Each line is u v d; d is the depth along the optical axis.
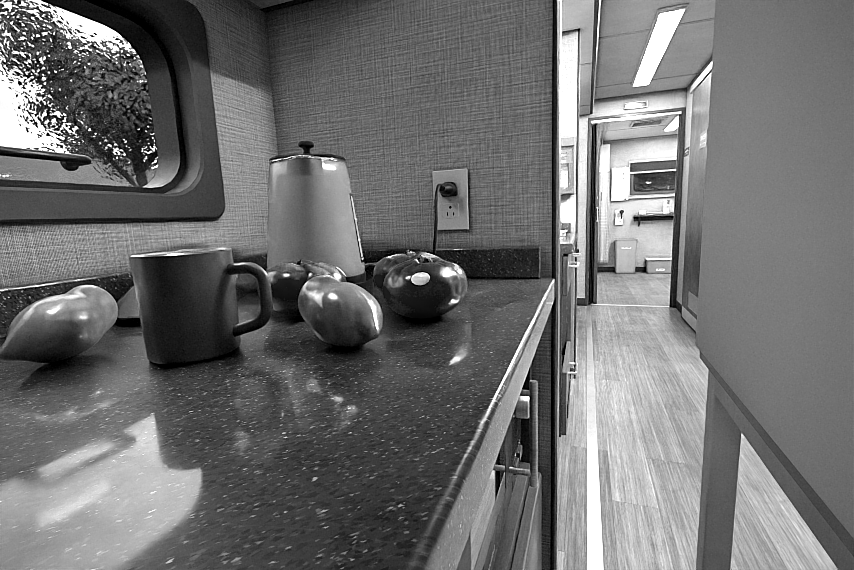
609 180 7.117
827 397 0.285
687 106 4.088
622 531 1.379
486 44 0.761
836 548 0.300
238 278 0.725
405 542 0.155
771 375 0.371
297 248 0.623
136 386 0.322
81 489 0.195
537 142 0.758
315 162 0.616
